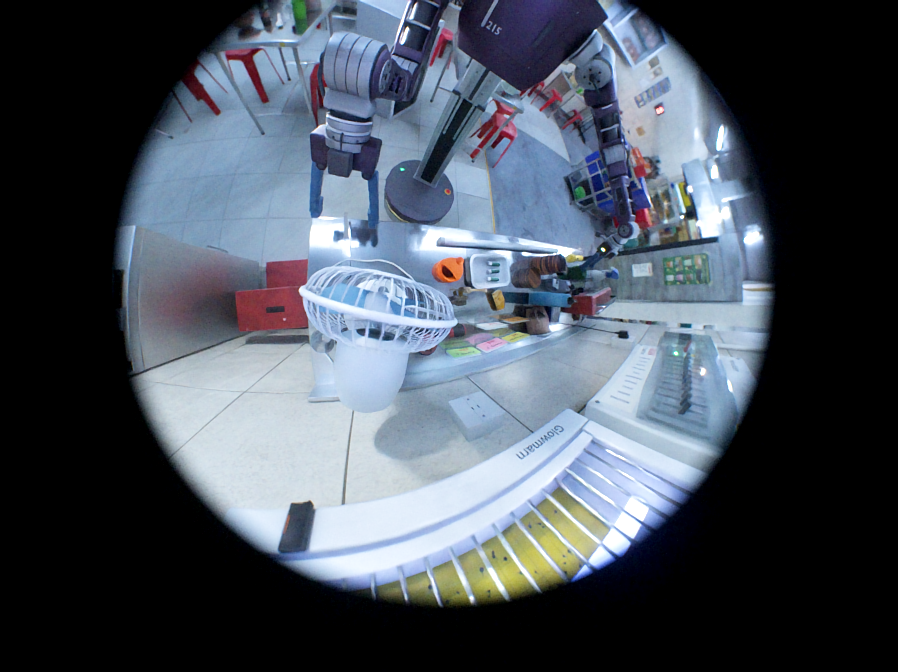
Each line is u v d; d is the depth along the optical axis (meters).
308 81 0.984
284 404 0.251
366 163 0.209
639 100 1.950
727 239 0.555
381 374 0.174
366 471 0.153
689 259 0.866
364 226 0.409
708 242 0.707
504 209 1.744
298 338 0.701
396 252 0.437
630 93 1.901
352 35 0.083
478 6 0.162
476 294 0.522
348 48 0.087
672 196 2.230
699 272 0.787
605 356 0.422
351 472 0.148
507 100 0.884
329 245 0.373
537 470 0.092
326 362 0.348
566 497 0.094
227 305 0.521
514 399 0.314
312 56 0.972
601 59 0.179
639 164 1.356
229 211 0.778
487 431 0.227
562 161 2.518
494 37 0.215
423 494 0.078
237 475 0.085
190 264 0.331
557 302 0.466
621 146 0.364
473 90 0.474
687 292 0.884
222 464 0.086
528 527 0.075
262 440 0.152
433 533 0.051
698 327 2.474
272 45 0.335
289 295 0.585
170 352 0.222
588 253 2.528
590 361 0.415
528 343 0.603
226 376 0.274
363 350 0.171
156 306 0.197
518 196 1.862
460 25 0.211
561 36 0.171
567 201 2.375
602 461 0.078
